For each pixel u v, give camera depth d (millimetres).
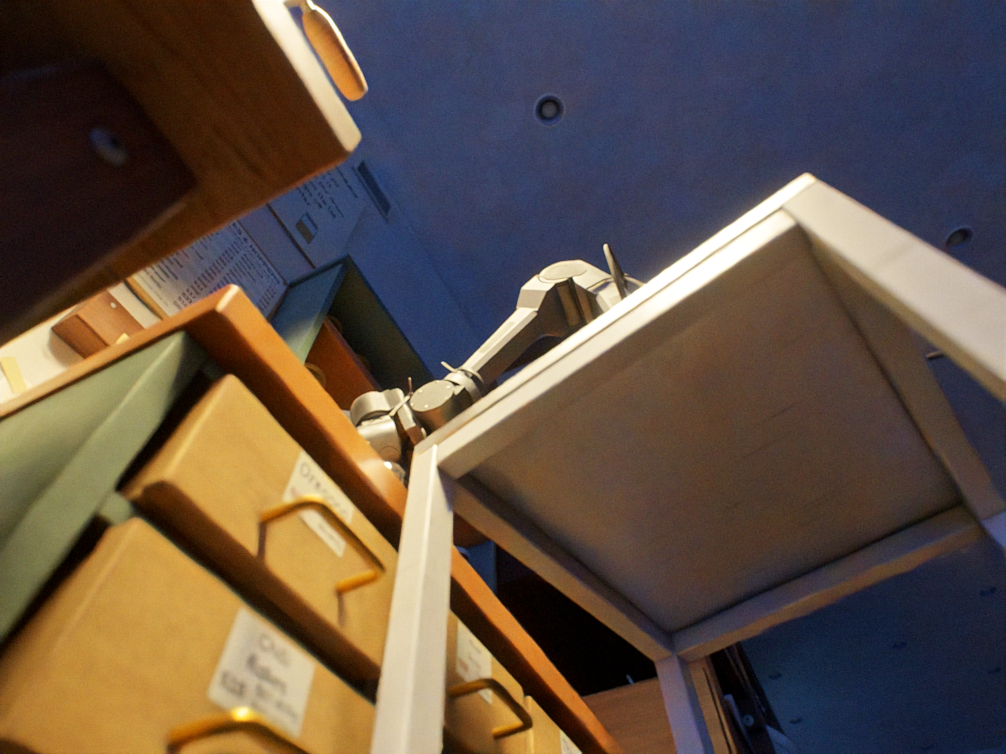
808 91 2444
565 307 840
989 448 3567
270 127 288
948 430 445
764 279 399
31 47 268
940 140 2562
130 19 262
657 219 2735
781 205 372
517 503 514
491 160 2574
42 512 235
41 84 229
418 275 2466
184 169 293
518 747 488
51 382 395
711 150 2568
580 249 2810
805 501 519
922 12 2294
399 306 2110
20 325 184
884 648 4748
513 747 480
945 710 5323
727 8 2275
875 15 2297
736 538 544
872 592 4335
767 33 2324
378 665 363
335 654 352
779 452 486
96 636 217
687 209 2712
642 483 503
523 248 2802
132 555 242
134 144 266
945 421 440
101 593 225
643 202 2690
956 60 2390
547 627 1913
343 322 1501
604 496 511
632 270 2875
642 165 2598
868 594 4348
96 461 266
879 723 5433
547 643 1964
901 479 506
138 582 240
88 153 237
